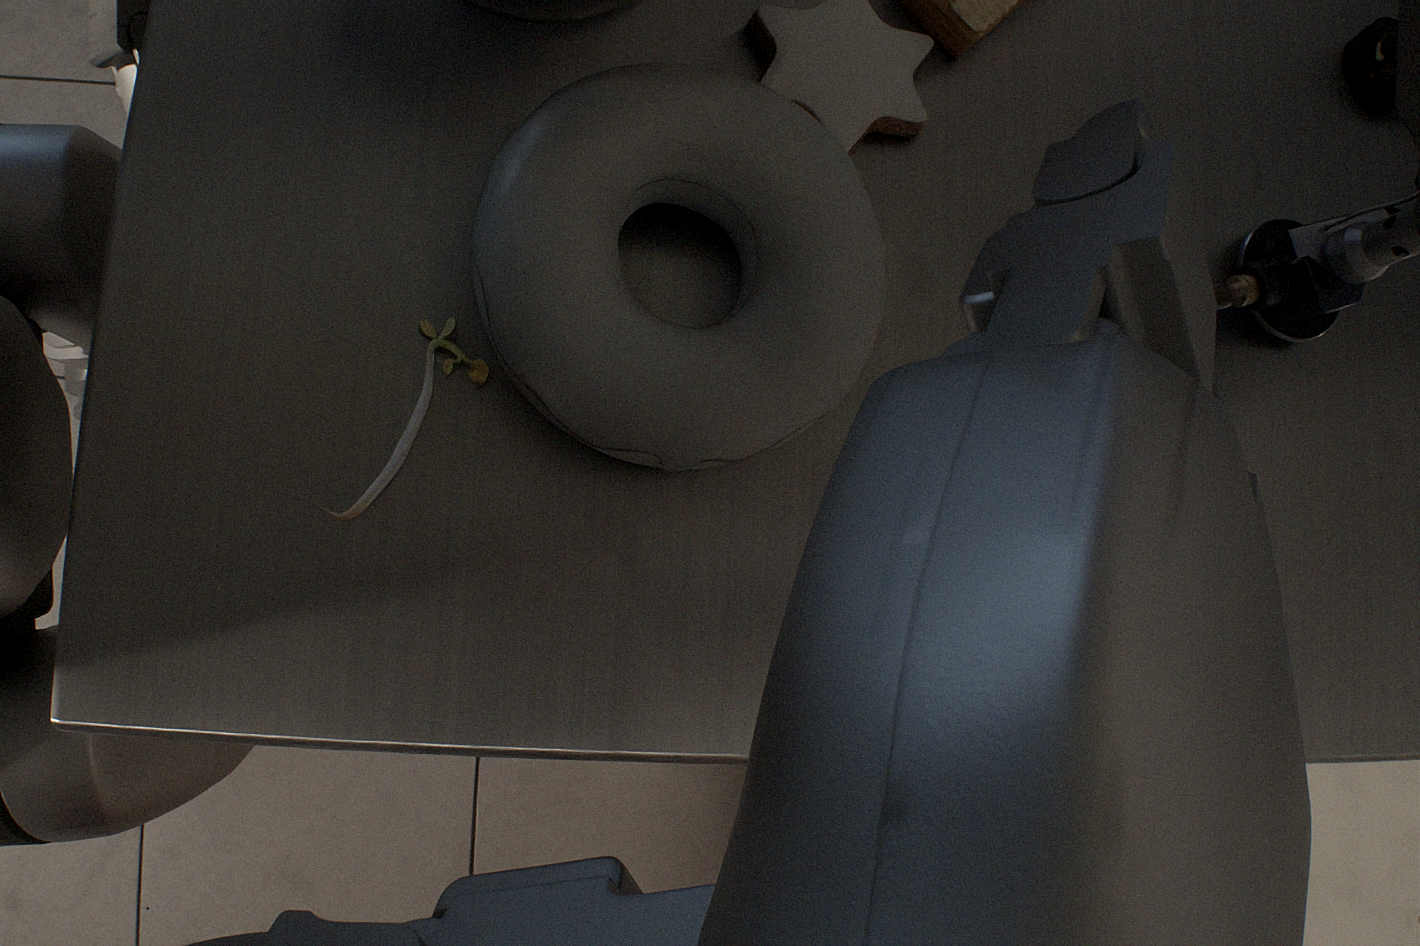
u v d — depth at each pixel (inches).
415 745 9.89
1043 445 3.79
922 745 3.21
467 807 44.30
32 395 16.22
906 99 11.20
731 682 10.53
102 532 9.54
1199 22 12.62
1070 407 3.90
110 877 41.12
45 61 44.27
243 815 42.49
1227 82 12.58
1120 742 3.05
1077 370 4.06
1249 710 3.75
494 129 10.71
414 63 10.63
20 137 17.90
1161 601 3.38
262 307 10.07
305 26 10.46
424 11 10.71
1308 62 12.90
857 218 10.05
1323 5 13.09
